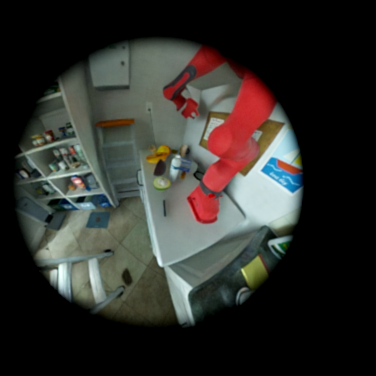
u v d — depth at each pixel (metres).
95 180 1.010
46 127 0.430
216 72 0.229
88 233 0.833
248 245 0.202
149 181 0.516
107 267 0.602
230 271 0.142
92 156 0.641
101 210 1.130
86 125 0.498
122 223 1.034
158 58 0.348
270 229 0.213
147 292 0.478
